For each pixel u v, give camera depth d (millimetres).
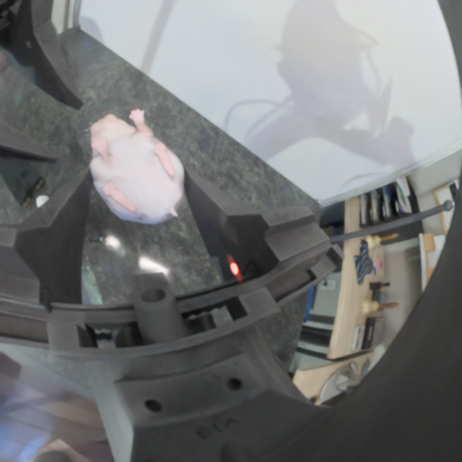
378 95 334
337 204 1151
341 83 346
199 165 452
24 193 165
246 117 487
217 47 360
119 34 365
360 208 848
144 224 321
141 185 93
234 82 417
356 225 758
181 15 314
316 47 308
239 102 457
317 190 631
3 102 152
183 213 380
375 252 773
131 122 383
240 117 492
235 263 80
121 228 290
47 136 242
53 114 260
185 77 438
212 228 92
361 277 621
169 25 336
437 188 772
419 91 287
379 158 451
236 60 374
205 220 98
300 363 730
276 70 369
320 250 66
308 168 564
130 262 274
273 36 316
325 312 906
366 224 747
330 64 324
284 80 381
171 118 455
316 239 69
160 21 330
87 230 248
